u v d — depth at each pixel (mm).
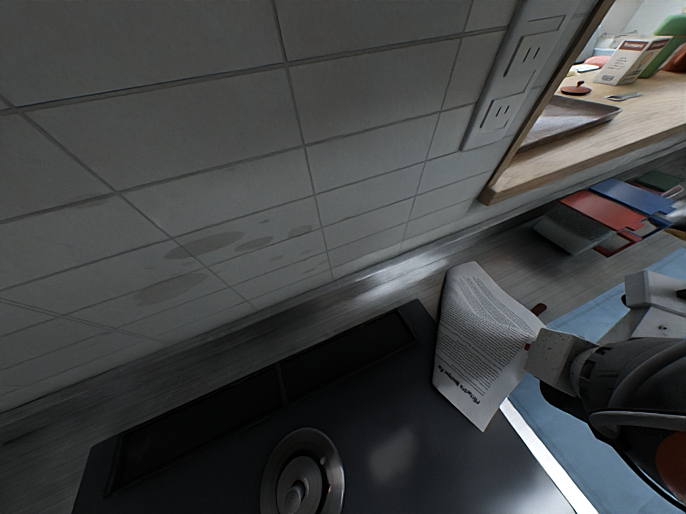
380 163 208
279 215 207
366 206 249
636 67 543
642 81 577
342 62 134
